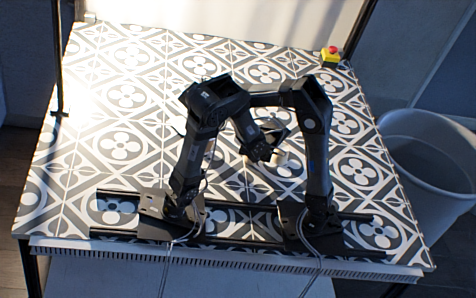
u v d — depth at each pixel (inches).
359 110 73.52
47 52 89.27
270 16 78.81
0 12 83.24
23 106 98.71
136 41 76.05
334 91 75.91
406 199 61.74
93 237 49.78
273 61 78.89
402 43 114.30
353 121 71.31
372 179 63.24
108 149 58.78
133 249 49.75
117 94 66.27
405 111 86.06
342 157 65.25
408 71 120.27
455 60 118.50
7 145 101.50
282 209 55.48
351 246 54.83
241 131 46.71
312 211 51.46
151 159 58.86
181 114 65.67
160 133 62.34
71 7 82.68
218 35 81.24
